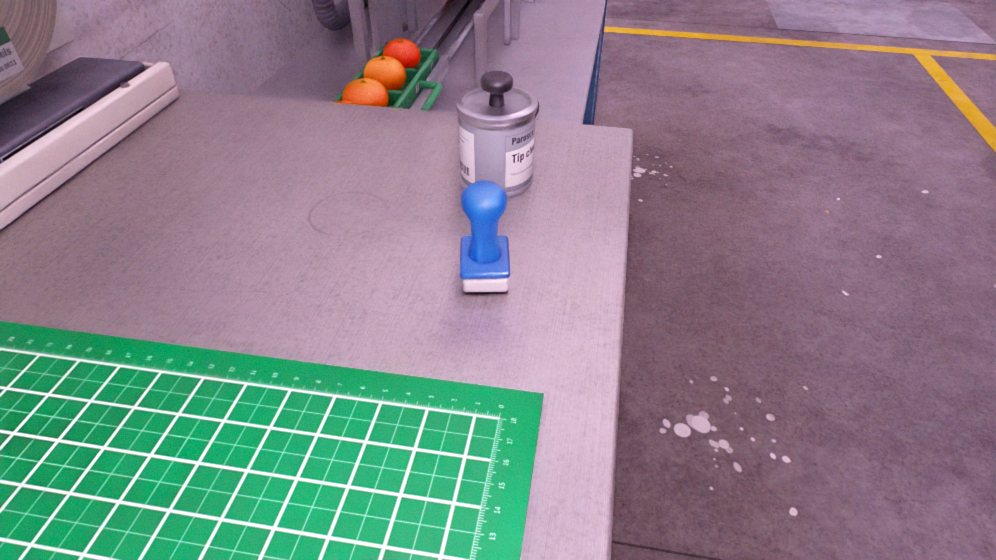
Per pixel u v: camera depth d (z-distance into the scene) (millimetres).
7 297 400
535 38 1152
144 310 392
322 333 377
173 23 861
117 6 760
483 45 909
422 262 429
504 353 366
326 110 606
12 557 268
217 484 296
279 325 382
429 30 1149
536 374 354
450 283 413
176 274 418
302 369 351
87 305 395
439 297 402
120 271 420
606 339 375
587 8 1286
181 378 345
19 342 365
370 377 346
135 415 326
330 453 309
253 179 510
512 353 366
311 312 391
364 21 928
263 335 376
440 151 546
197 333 377
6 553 270
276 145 553
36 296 401
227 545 273
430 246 443
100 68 577
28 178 470
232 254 435
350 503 289
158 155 539
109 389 339
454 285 411
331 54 1088
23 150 472
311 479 298
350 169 522
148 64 600
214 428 320
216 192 495
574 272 422
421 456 308
